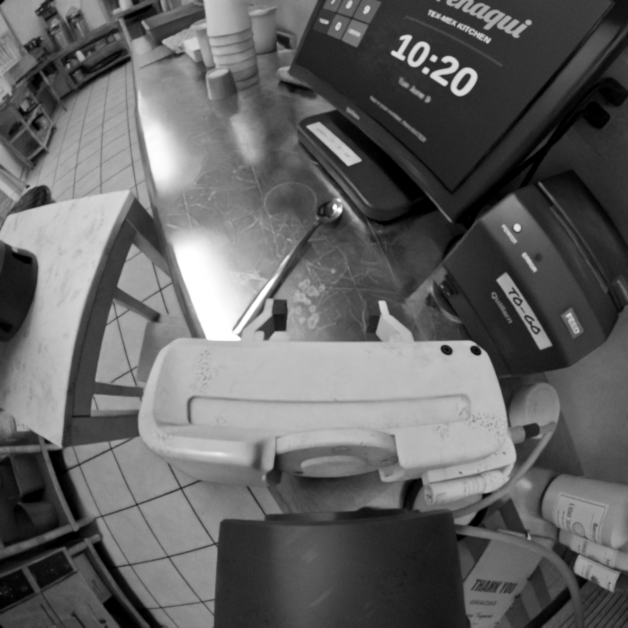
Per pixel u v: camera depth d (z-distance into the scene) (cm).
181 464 10.0
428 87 17.5
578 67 7.5
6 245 21.0
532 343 18.1
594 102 12.8
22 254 23.9
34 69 127.5
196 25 39.4
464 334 27.2
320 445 9.7
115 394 72.6
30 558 39.2
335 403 12.6
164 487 96.6
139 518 90.1
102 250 27.0
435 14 12.8
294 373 13.4
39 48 113.0
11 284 21.2
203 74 45.0
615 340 24.0
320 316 27.6
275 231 30.5
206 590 80.0
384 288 28.6
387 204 28.8
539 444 12.6
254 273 28.9
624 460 23.5
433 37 14.4
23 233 28.7
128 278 126.6
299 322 27.4
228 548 6.5
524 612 22.9
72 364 23.1
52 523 62.6
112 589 62.5
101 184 150.4
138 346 115.9
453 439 10.8
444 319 27.6
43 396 21.3
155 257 42.0
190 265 29.2
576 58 7.2
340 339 26.9
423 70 16.9
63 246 27.4
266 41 48.2
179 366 13.2
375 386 13.0
